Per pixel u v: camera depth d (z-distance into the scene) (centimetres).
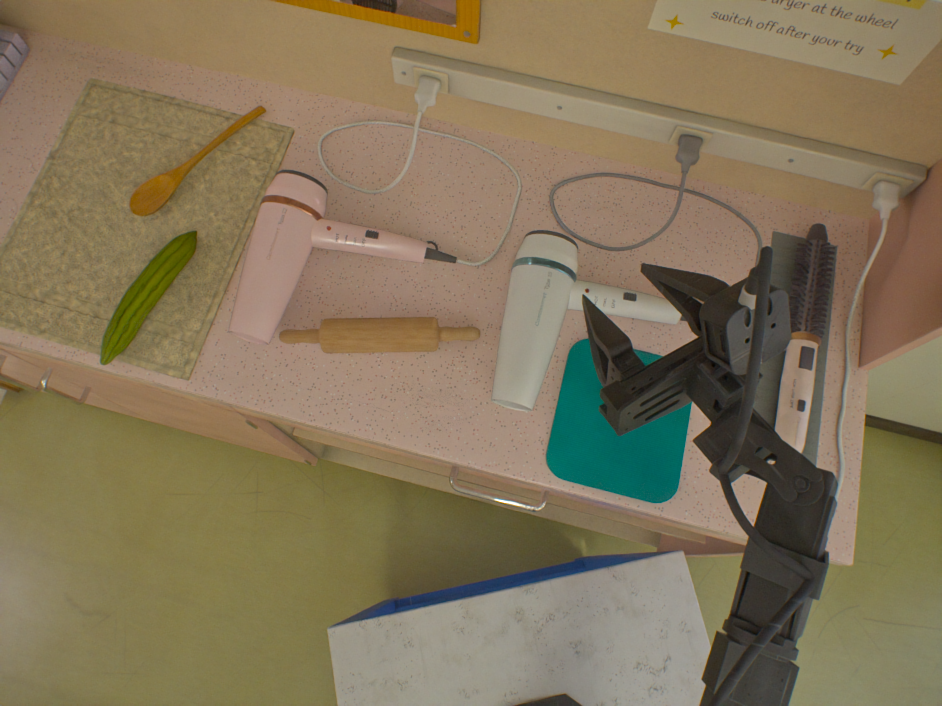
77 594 153.0
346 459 153.4
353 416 80.3
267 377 81.6
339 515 159.1
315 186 82.4
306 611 152.5
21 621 151.0
